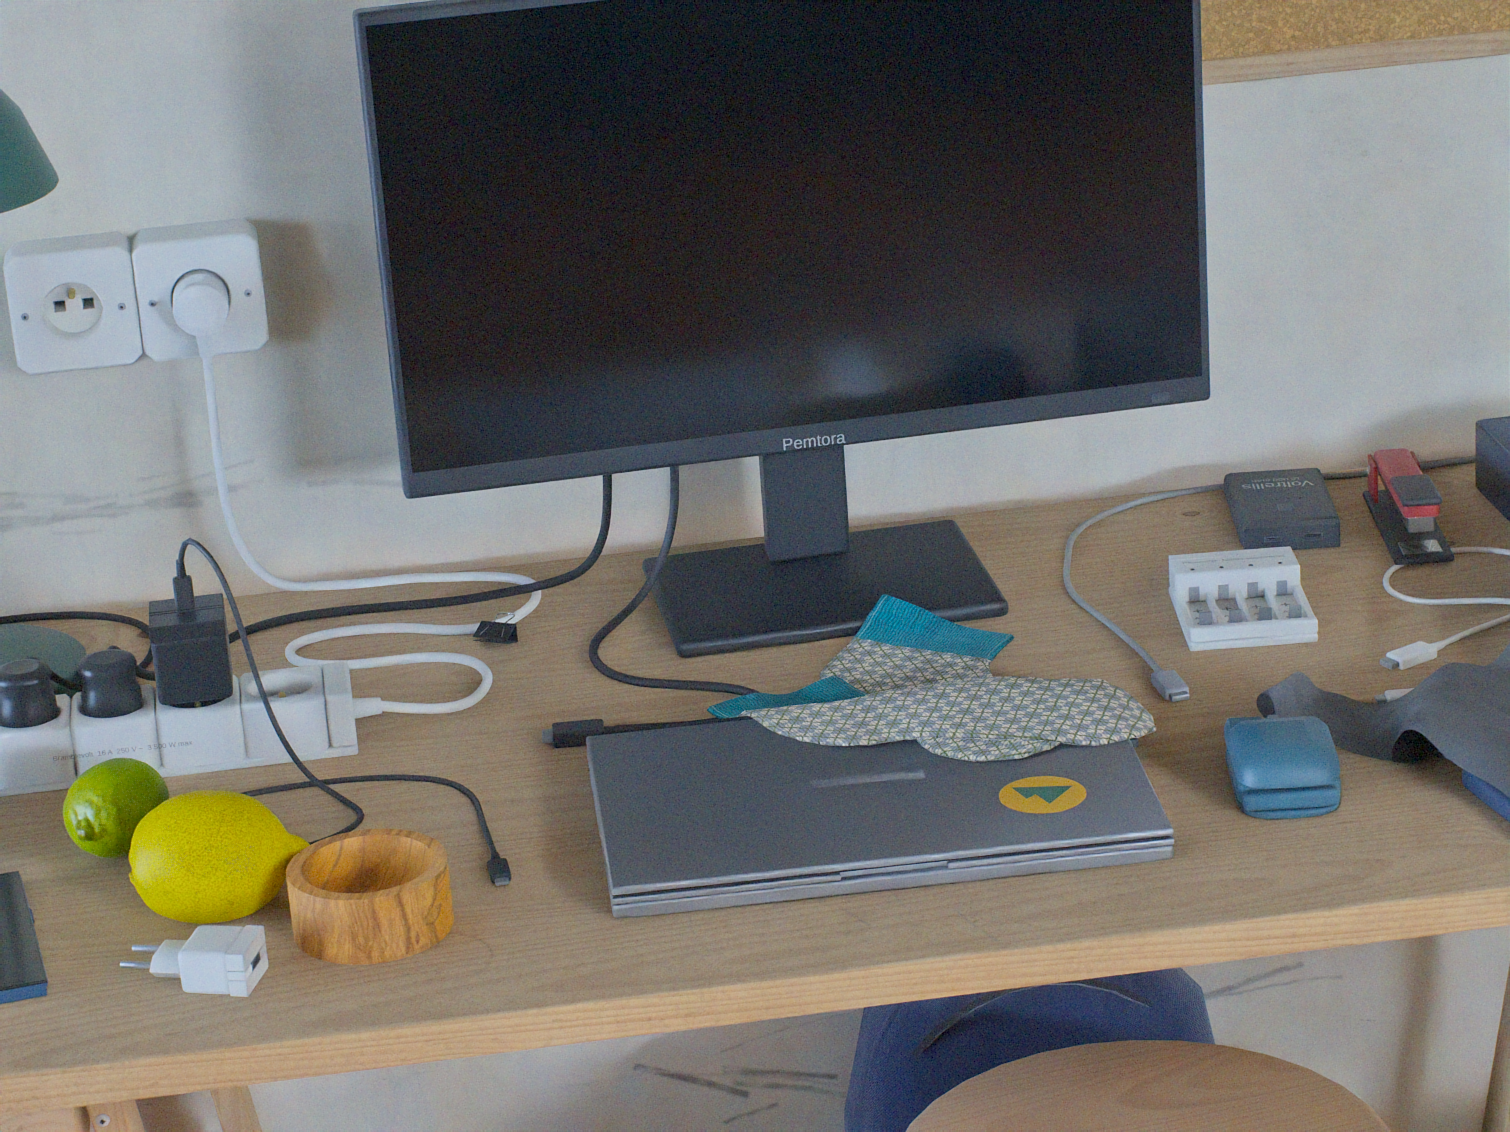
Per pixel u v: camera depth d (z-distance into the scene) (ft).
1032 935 6.941
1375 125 8.887
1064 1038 8.983
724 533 9.022
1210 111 8.821
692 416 8.280
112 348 8.542
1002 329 8.332
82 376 8.678
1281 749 7.314
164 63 8.455
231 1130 8.833
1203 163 8.282
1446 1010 9.741
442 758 7.829
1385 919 6.980
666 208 8.108
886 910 7.071
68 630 8.606
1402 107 8.881
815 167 8.133
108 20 8.405
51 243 8.517
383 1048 6.796
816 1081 9.566
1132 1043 8.415
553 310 8.144
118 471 8.768
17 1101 6.735
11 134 7.128
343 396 8.778
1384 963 9.669
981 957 6.895
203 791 7.215
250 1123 8.835
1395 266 9.016
